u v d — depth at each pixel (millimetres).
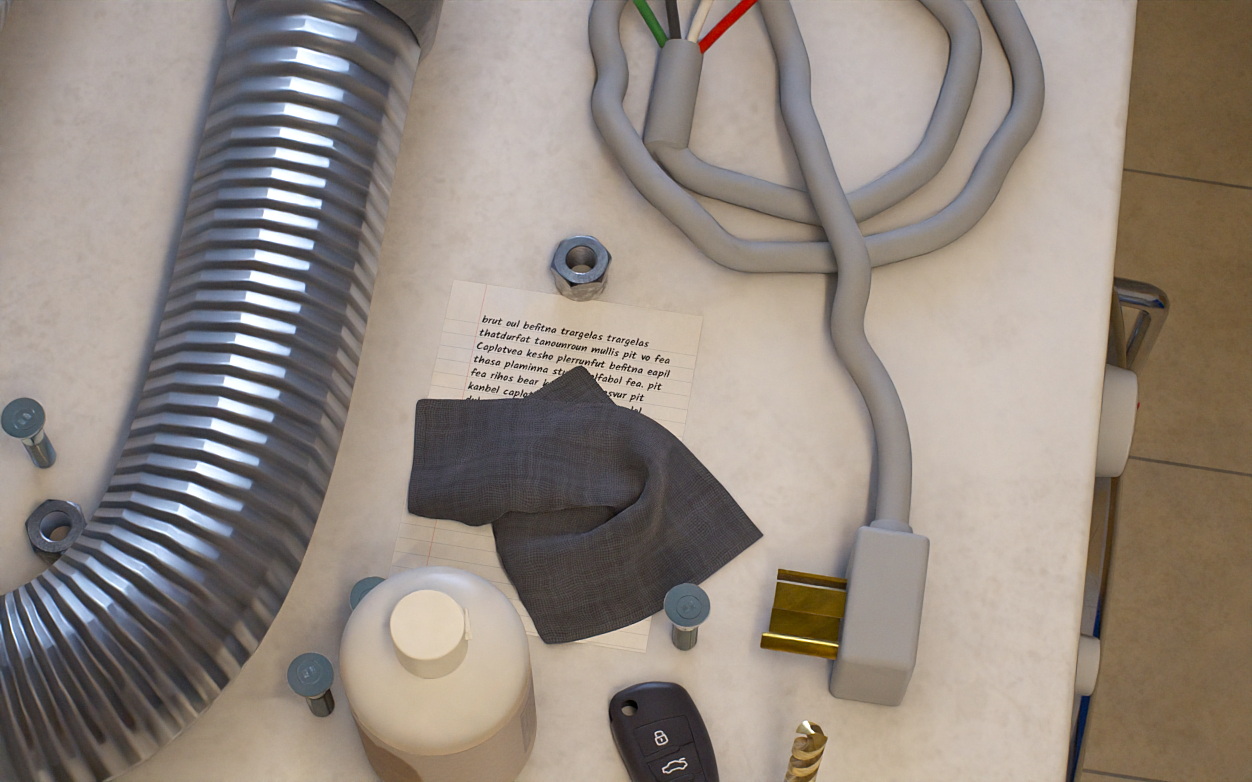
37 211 1241
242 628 1078
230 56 1184
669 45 1258
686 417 1193
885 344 1209
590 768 1119
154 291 1222
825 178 1199
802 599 1102
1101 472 1264
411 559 1161
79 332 1212
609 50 1262
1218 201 2362
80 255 1230
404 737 1008
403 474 1180
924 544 1101
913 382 1200
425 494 1165
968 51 1262
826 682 1136
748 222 1238
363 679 1010
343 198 1148
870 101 1268
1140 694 2153
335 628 1147
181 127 1262
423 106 1267
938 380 1201
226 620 1069
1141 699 2151
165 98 1269
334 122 1154
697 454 1184
